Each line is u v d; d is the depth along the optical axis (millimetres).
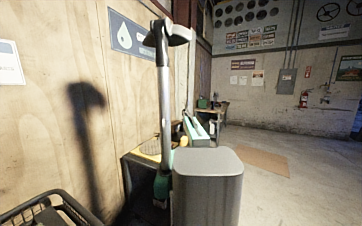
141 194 1374
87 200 929
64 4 725
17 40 587
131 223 1219
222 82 4050
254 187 1638
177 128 1641
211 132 2809
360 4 2495
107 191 1071
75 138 828
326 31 2803
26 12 604
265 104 3610
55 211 649
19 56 596
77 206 579
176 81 2004
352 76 2752
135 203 1270
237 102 3951
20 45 596
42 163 696
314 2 2808
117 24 1029
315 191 1574
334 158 2267
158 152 1084
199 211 369
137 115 1316
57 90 728
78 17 790
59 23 713
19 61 590
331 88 2936
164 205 1189
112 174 1102
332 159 2237
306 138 3100
